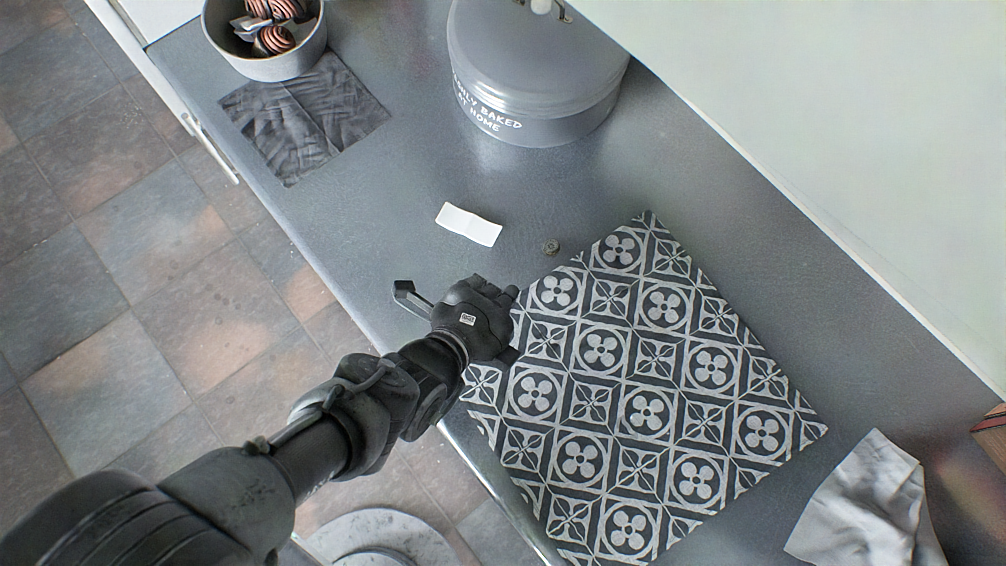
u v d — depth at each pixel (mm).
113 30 1590
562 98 925
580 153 1032
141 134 2096
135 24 1619
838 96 373
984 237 364
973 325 414
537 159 1029
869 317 945
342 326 1891
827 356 926
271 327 1889
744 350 928
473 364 922
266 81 1071
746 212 999
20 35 2221
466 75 949
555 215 997
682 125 1048
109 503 356
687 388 911
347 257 976
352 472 568
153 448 1780
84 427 1798
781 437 889
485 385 913
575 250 979
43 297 1919
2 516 1724
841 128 387
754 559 841
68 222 1997
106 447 1781
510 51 925
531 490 868
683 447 885
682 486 869
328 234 988
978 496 865
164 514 366
